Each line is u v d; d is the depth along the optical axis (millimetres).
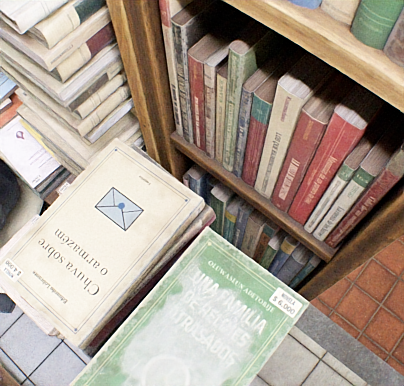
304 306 389
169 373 367
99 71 502
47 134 686
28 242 468
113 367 369
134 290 476
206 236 416
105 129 588
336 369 2231
